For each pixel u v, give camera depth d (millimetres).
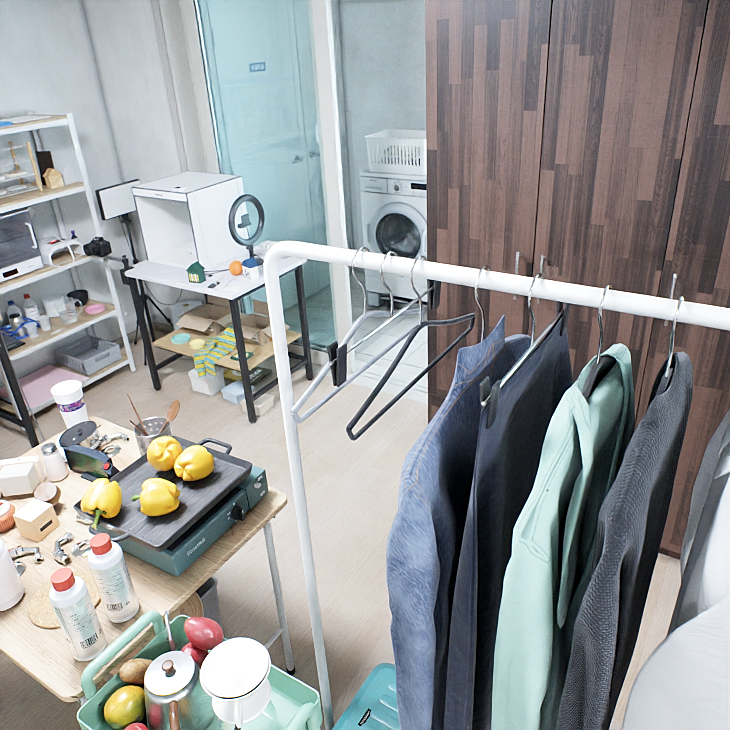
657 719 722
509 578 762
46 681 1242
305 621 2211
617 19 1695
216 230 3300
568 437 762
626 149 1822
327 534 2584
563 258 2061
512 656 819
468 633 873
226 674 1118
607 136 1834
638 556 708
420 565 843
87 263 3888
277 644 2133
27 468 1736
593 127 1844
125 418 3440
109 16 3445
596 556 755
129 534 1398
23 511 1594
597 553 754
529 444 991
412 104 4398
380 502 2739
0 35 3182
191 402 3554
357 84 4555
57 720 1927
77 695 1217
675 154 1760
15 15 3221
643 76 1720
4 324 3527
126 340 3822
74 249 3511
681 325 1950
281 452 3096
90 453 1772
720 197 1746
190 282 3121
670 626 1134
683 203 1802
